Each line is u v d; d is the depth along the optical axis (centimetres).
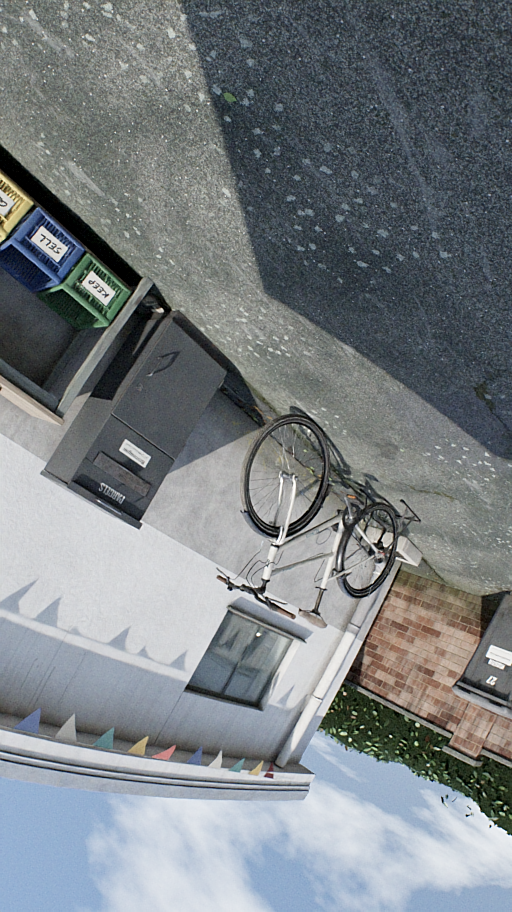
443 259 132.3
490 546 337.9
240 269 189.5
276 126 117.3
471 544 356.2
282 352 236.7
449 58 78.9
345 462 334.5
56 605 272.4
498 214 108.2
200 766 339.3
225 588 356.7
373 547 347.7
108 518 287.8
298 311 197.1
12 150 178.6
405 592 563.0
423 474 283.8
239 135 125.9
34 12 106.1
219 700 373.6
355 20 80.4
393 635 543.6
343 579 338.9
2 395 234.0
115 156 157.5
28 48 120.8
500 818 405.5
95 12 101.2
